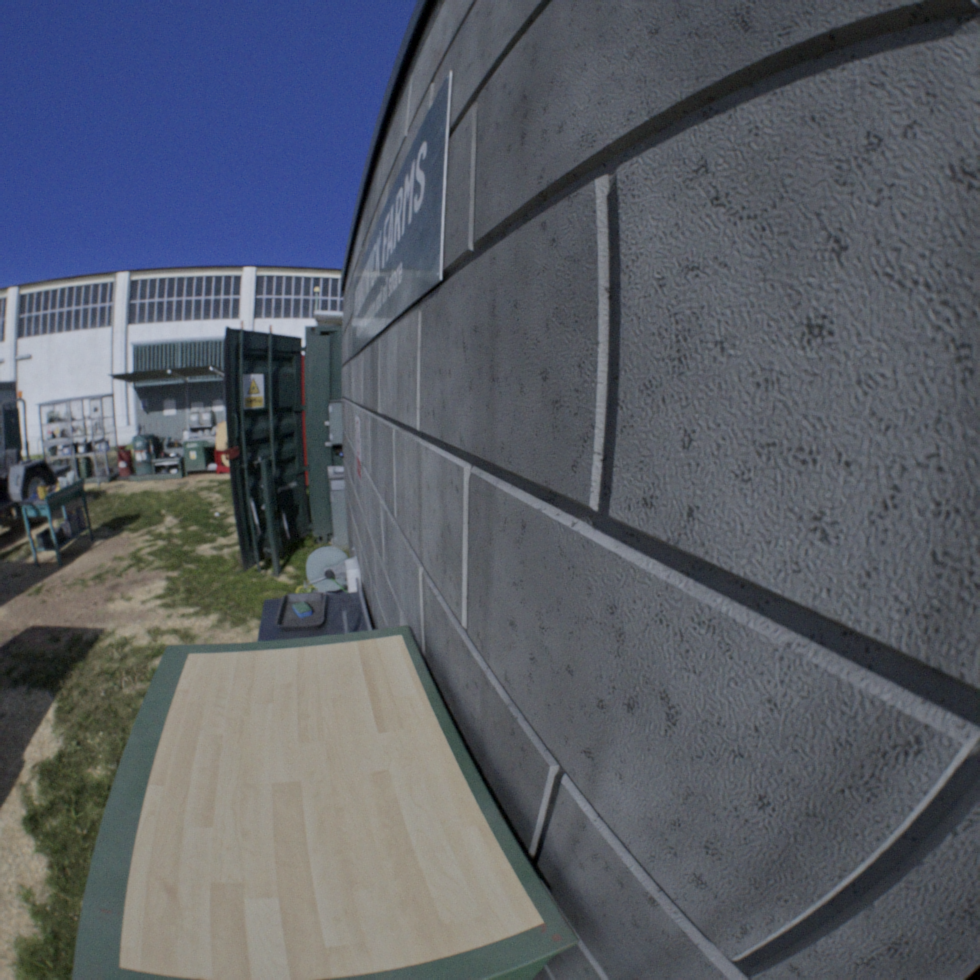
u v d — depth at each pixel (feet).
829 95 0.222
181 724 1.295
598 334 0.730
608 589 0.745
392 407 2.807
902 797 0.184
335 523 14.475
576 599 0.848
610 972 0.548
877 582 0.286
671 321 0.559
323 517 15.224
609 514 0.736
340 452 14.879
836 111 0.226
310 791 1.136
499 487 1.201
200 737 1.259
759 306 0.412
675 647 0.576
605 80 0.561
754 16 0.243
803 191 0.310
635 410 0.656
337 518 14.470
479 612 1.414
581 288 0.761
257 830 0.907
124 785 0.872
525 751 1.104
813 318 0.345
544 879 0.968
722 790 0.439
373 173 4.059
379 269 3.219
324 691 1.724
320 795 1.126
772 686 0.400
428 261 1.748
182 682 1.563
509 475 1.180
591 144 0.650
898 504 0.268
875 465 0.293
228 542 14.644
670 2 0.348
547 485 0.947
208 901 0.574
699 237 0.478
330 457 14.909
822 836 0.259
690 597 0.553
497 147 1.037
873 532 0.295
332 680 1.814
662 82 0.444
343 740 1.429
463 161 1.315
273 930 0.554
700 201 0.459
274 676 1.772
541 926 0.670
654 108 0.480
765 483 0.432
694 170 0.452
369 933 0.620
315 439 14.562
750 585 0.471
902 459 0.263
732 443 0.478
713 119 0.390
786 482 0.403
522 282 0.982
